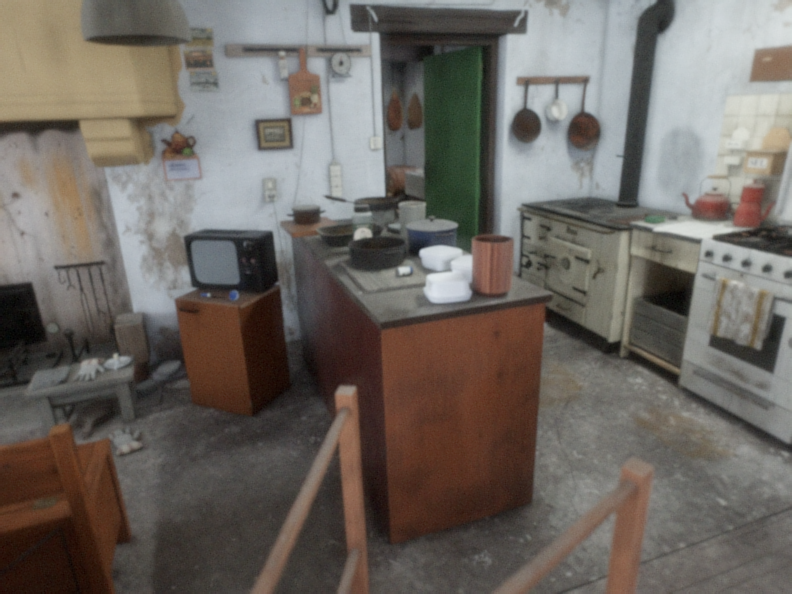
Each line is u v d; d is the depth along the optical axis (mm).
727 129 3034
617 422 2657
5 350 3439
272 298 2866
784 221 2751
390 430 1792
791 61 2244
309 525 2057
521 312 1828
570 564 1842
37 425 2806
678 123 3339
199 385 2883
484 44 3644
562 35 3699
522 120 3744
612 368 3200
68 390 2627
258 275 2729
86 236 3567
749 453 2389
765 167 2745
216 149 3172
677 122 3345
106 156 2627
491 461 1990
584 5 3691
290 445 2561
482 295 1828
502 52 3652
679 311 3328
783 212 2741
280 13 3072
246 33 3044
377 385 1807
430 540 1966
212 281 2833
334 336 2384
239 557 1919
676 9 3237
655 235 2917
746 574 1782
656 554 1873
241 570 1863
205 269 2815
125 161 2717
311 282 2750
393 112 6497
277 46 3101
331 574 1835
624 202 3629
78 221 3524
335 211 3534
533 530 1996
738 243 2533
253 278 2742
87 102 2474
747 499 2116
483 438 1942
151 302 3311
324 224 2970
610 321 3268
